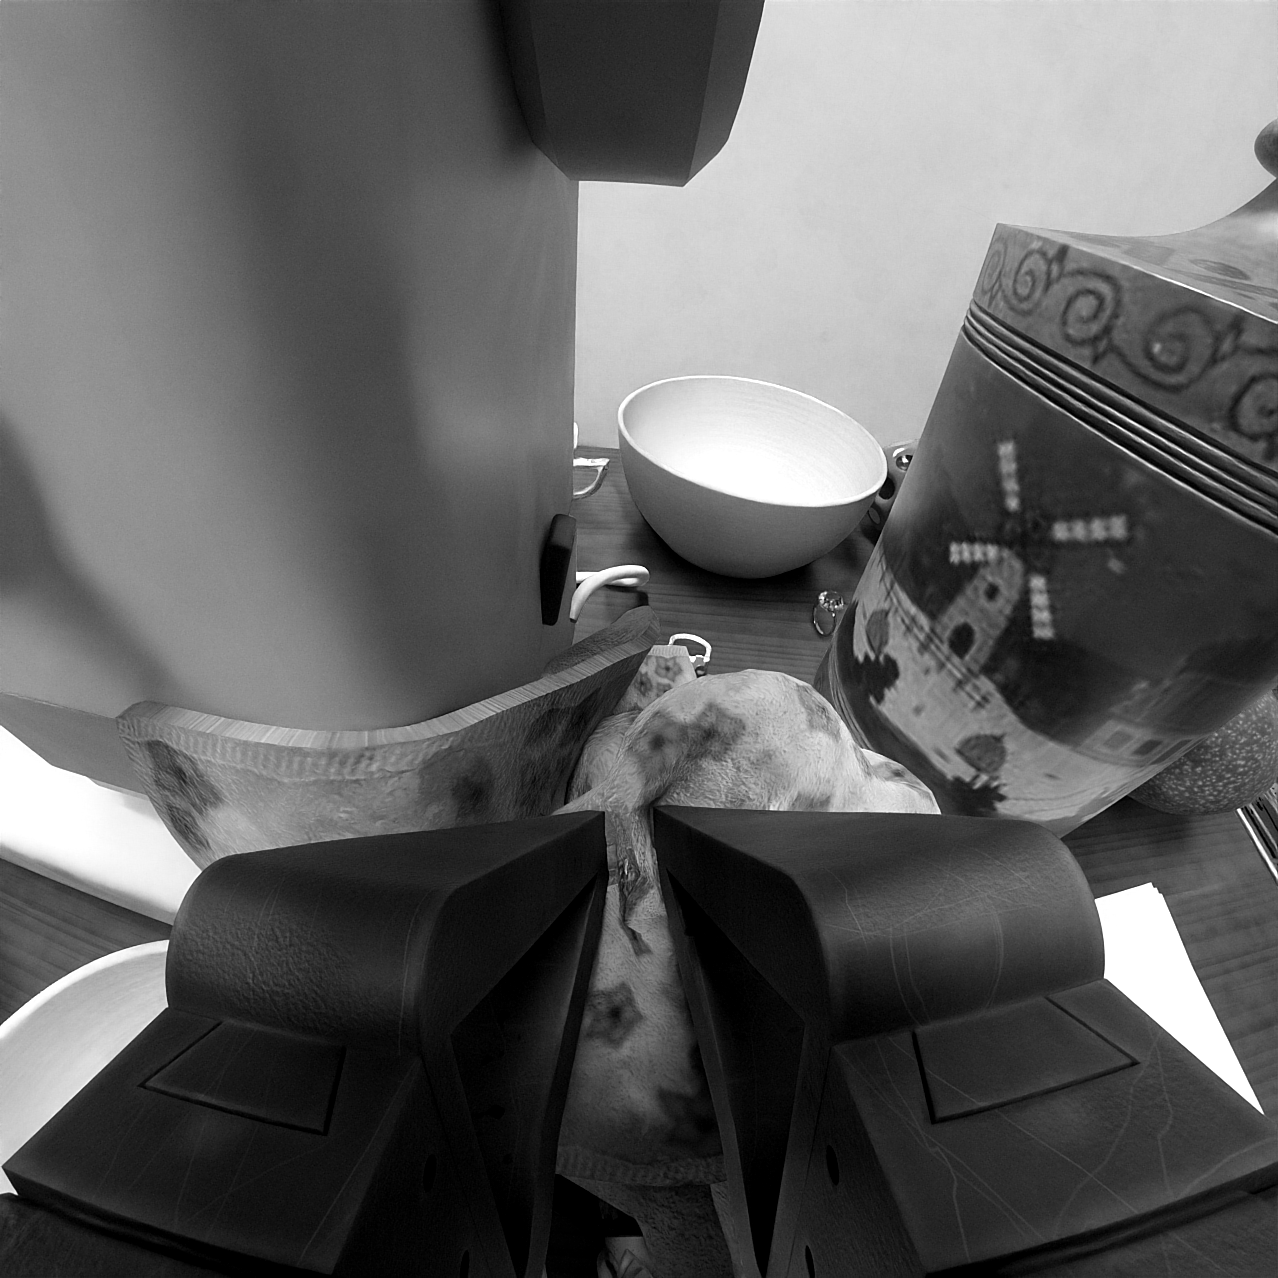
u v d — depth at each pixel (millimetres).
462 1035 54
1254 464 66
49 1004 82
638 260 316
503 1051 52
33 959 134
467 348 54
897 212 271
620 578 240
